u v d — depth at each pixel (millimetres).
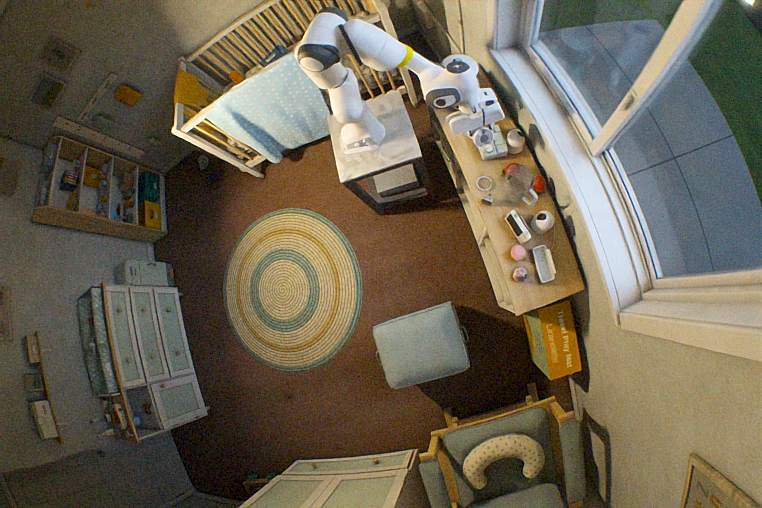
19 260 1270
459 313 1785
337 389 1975
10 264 1179
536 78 916
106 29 1064
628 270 764
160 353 2016
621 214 778
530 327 1492
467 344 1748
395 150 1296
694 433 342
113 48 1232
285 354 2119
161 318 2152
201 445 2341
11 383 931
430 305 1846
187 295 2514
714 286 398
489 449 1126
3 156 1122
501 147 1116
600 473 1028
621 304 763
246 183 2405
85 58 1150
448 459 1365
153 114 2012
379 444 1839
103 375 1503
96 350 1596
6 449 644
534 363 1601
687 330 401
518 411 1290
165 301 2262
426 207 1915
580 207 841
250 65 1932
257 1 1439
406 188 1783
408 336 1486
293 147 2058
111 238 2269
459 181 1672
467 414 1691
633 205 736
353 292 2004
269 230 2267
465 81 762
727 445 202
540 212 1024
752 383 174
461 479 1251
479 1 844
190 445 2392
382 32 655
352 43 651
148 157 2483
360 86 1701
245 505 1282
